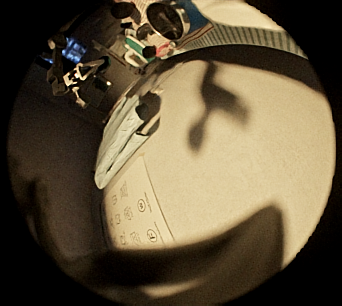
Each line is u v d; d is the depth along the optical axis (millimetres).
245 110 182
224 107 225
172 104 386
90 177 1018
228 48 310
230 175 164
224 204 148
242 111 187
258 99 162
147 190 285
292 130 90
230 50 293
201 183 196
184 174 232
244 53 223
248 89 187
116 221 336
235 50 268
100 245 381
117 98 1703
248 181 136
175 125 321
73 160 914
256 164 136
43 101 588
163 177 269
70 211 492
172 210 210
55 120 839
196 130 259
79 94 185
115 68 1241
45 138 576
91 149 1344
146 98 647
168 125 345
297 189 58
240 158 162
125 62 919
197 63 427
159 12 54
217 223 138
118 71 1314
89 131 1543
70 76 105
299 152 72
